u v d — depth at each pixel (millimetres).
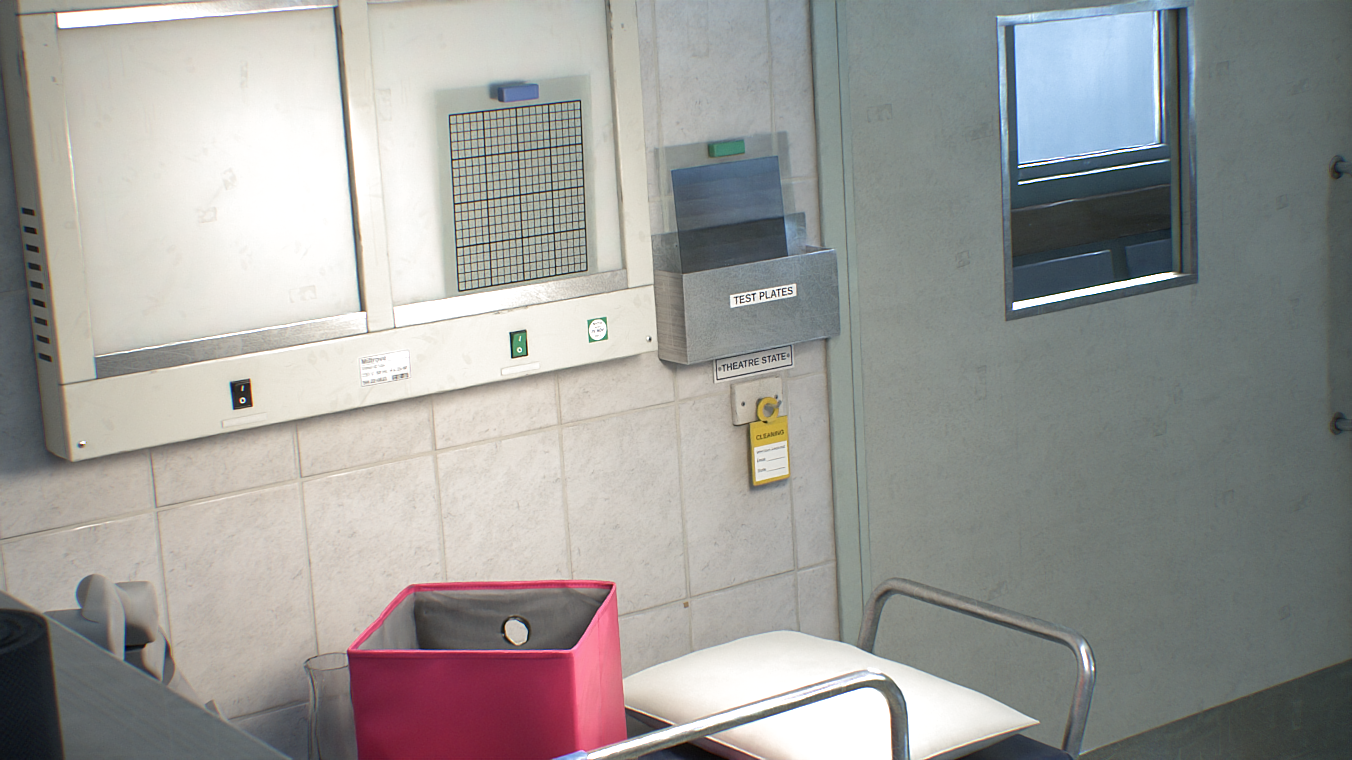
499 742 2687
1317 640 4569
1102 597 4199
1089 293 4084
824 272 3420
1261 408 4382
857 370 3564
